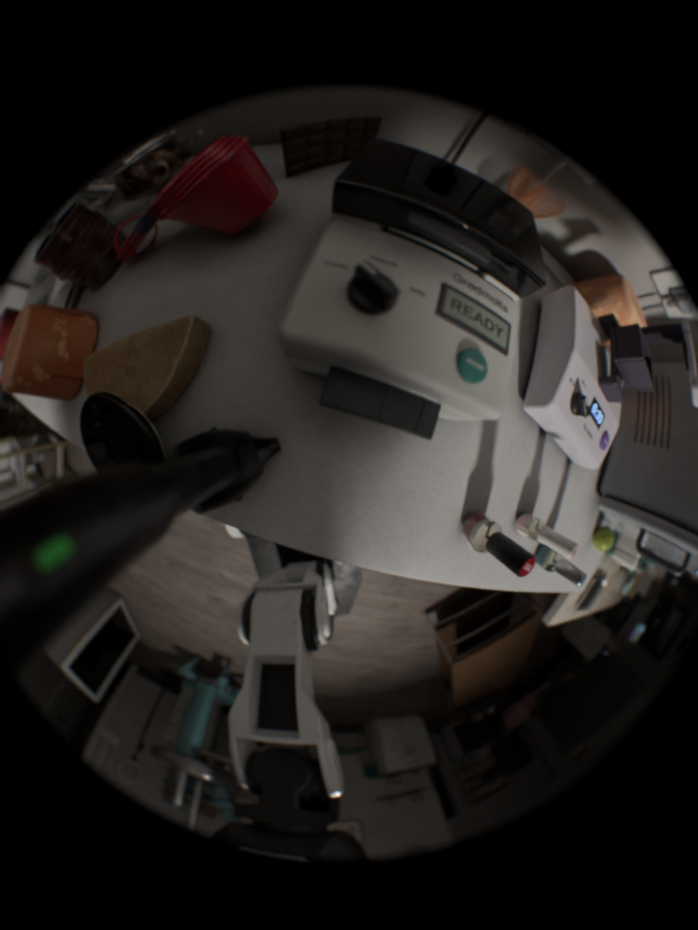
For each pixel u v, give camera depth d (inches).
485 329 3.29
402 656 51.38
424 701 63.03
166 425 5.54
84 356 3.98
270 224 4.32
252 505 6.28
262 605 15.28
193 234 3.97
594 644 40.95
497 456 6.61
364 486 6.43
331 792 4.05
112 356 3.84
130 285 4.08
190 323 4.03
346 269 2.96
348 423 6.03
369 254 2.90
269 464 6.08
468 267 3.21
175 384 4.64
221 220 3.09
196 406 5.54
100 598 35.11
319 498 6.39
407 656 51.63
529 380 5.84
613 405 4.35
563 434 5.46
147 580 40.32
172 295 4.59
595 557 9.24
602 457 5.26
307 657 13.58
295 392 5.74
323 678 51.46
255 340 5.32
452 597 47.41
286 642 12.96
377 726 58.03
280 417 5.84
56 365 2.84
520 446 6.62
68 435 4.94
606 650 34.73
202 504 4.38
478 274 3.31
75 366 3.76
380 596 44.98
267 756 6.02
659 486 3.29
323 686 52.75
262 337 5.32
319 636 14.57
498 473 6.74
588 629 49.41
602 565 12.41
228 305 4.98
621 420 6.14
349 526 6.65
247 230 4.29
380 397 4.47
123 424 4.25
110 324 4.34
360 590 44.14
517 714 50.45
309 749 47.50
